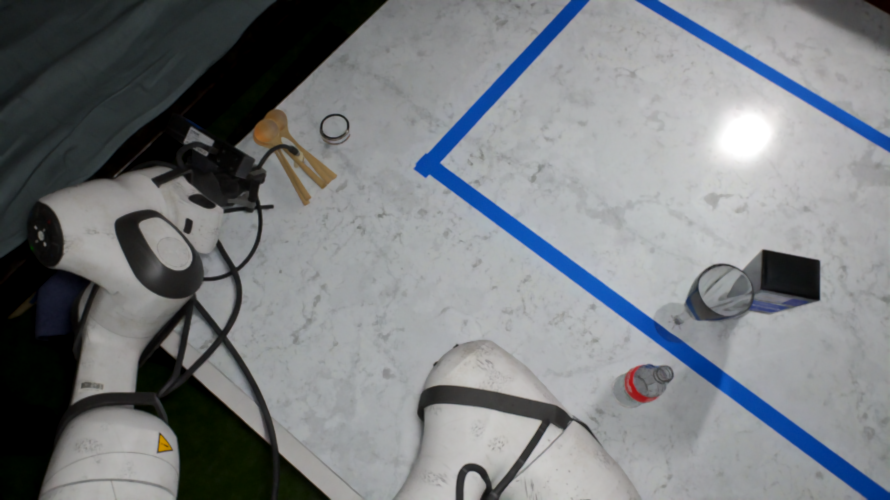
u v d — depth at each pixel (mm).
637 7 1175
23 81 1192
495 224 1022
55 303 1398
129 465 520
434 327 963
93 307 690
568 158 1065
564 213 1030
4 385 1818
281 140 1071
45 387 1817
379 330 961
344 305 974
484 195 1040
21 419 1457
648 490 886
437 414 556
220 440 1772
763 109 1102
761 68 1131
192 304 721
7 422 1403
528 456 515
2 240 1084
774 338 962
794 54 1142
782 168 1062
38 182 1124
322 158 1060
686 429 915
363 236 1013
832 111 1101
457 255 1003
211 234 756
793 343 960
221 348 949
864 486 891
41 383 1821
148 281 652
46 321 1383
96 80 1195
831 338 963
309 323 963
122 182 703
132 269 648
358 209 1029
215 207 754
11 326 1877
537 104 1101
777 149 1075
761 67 1132
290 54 2219
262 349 949
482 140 1075
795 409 926
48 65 1204
